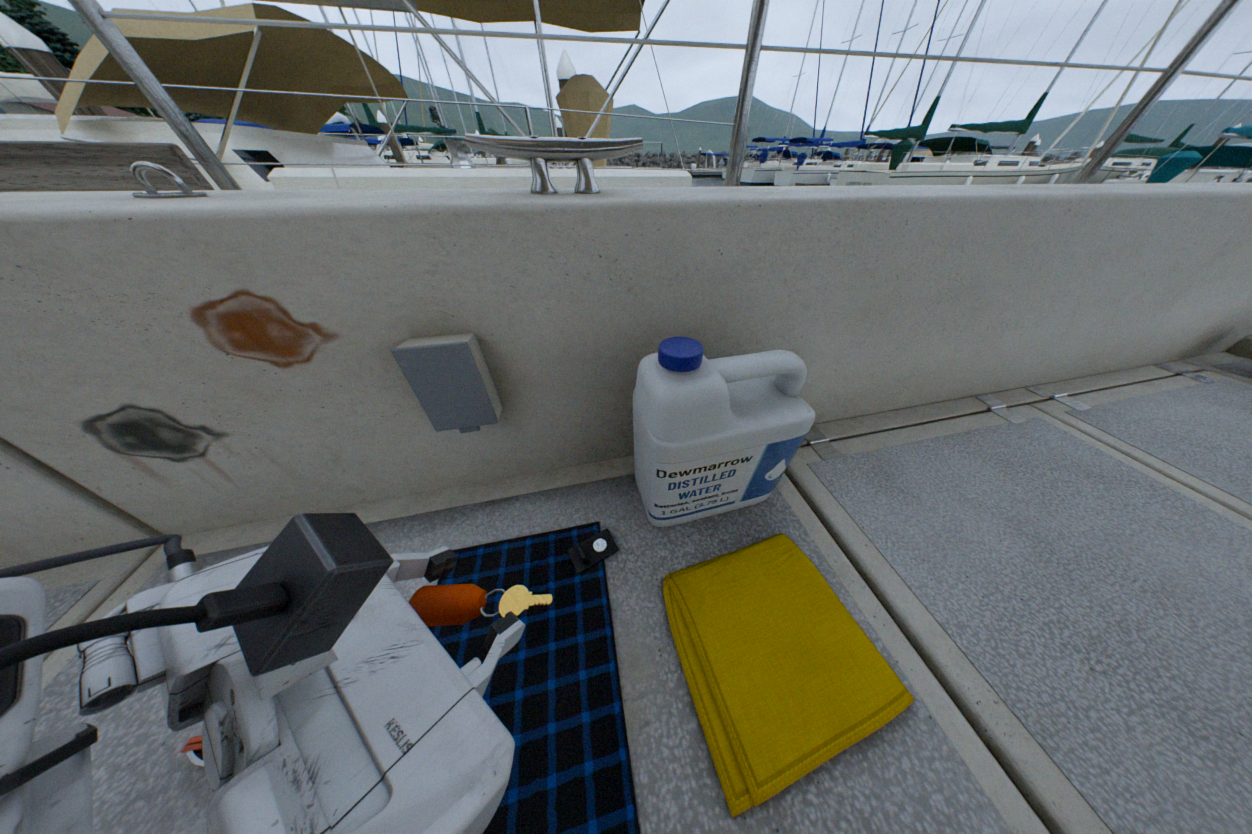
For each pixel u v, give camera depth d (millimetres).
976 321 536
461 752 126
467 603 205
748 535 413
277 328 305
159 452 344
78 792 85
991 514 440
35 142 461
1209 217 527
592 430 472
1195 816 238
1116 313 619
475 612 206
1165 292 618
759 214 352
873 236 400
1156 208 487
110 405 309
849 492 467
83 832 82
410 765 118
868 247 408
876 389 576
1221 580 372
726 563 378
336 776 111
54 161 476
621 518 431
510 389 401
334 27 406
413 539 405
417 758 120
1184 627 334
